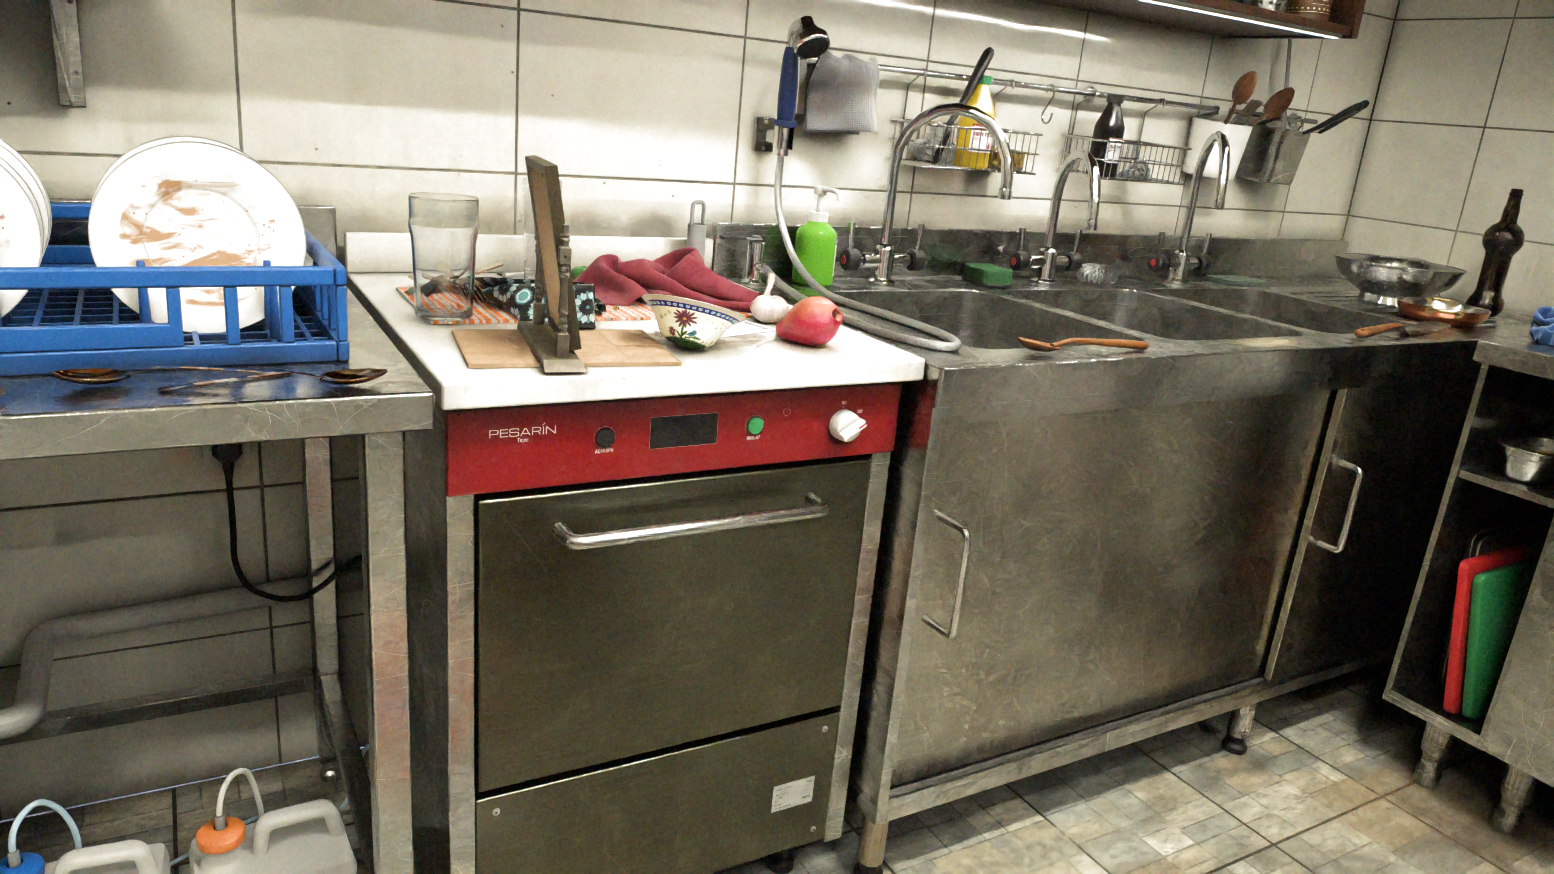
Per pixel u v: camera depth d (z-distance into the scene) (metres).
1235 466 1.765
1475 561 1.903
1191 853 1.772
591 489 1.202
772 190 1.918
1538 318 1.818
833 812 1.573
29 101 1.341
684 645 1.334
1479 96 2.491
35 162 1.364
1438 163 2.586
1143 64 2.272
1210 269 2.527
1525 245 2.431
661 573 1.282
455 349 1.180
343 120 1.532
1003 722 1.665
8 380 0.932
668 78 1.756
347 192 1.565
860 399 1.350
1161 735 2.120
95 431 0.880
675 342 1.261
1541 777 1.766
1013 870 1.694
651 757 1.371
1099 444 1.575
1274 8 2.076
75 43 1.344
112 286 0.963
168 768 1.692
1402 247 2.680
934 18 1.976
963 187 2.132
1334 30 2.092
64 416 0.866
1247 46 2.415
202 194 1.130
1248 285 2.455
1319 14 2.100
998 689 1.633
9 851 1.138
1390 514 2.032
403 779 1.154
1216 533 1.797
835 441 1.351
